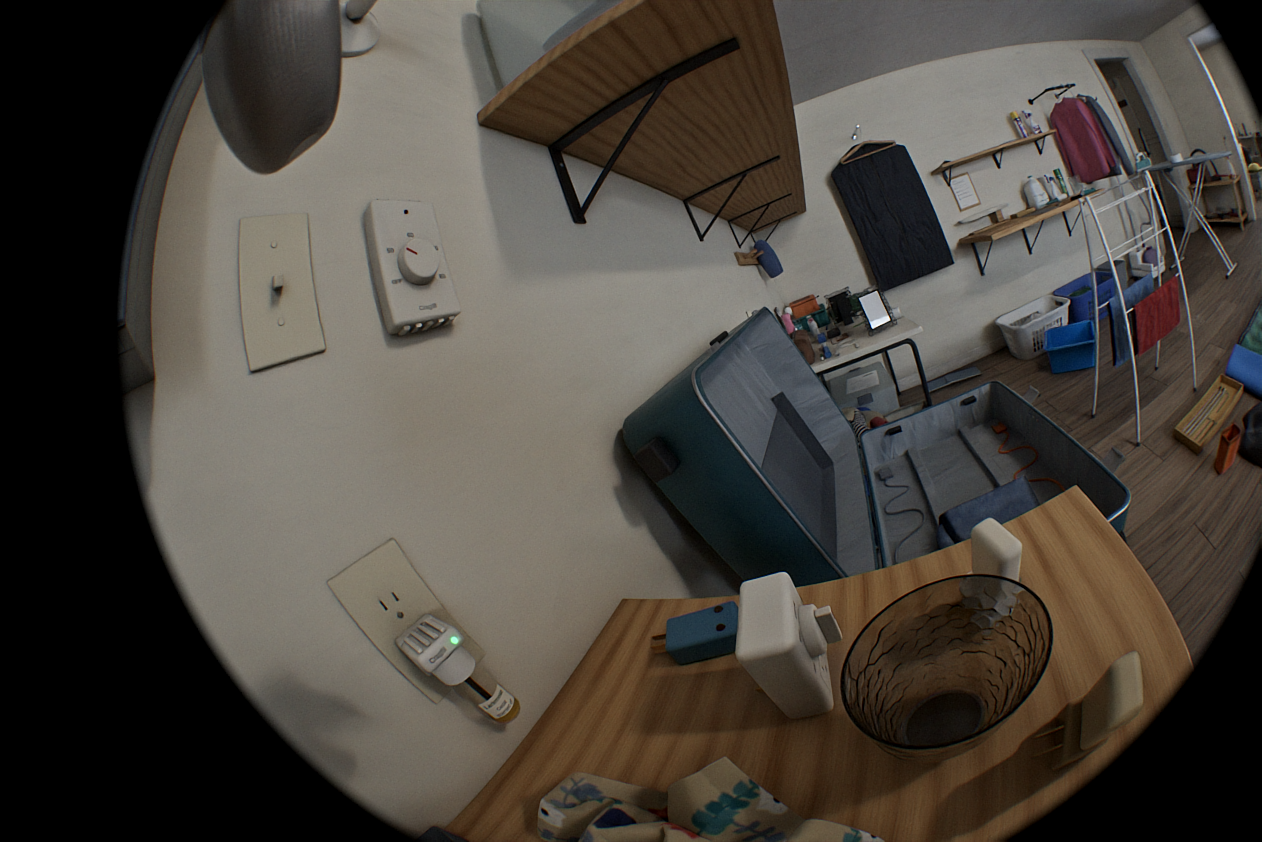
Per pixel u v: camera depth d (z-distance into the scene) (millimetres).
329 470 136
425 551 178
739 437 653
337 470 142
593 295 519
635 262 685
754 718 144
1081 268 1906
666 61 428
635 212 770
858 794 58
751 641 133
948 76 1956
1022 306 2075
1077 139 1484
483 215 357
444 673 106
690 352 769
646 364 588
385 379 204
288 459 107
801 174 1383
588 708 173
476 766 77
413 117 271
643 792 80
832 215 2447
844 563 538
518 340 357
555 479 331
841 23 1386
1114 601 71
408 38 253
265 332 109
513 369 337
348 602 98
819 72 1915
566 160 568
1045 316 1729
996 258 2154
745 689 173
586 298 500
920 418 932
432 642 114
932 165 2170
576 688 198
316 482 122
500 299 350
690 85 515
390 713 64
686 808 56
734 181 1165
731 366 840
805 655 131
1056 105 1521
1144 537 382
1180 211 1376
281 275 118
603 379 471
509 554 243
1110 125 1151
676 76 467
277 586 55
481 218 353
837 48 1647
